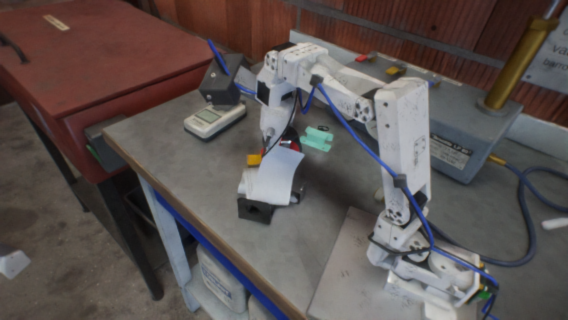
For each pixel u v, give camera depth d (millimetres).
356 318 373
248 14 1066
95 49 856
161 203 740
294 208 508
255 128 663
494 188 562
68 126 663
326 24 879
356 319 372
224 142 624
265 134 443
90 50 850
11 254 1274
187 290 1072
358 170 581
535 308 407
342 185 551
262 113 418
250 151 608
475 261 346
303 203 517
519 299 414
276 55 366
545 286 430
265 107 411
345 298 390
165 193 539
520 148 650
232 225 479
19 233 1456
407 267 362
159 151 596
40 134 1228
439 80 602
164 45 896
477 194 549
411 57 763
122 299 1254
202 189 530
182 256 978
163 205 737
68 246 1416
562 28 560
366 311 380
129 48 871
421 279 364
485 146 496
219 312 1010
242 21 1102
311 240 465
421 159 317
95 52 842
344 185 551
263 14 1020
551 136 618
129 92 730
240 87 408
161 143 614
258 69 861
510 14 601
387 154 300
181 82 817
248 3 1042
